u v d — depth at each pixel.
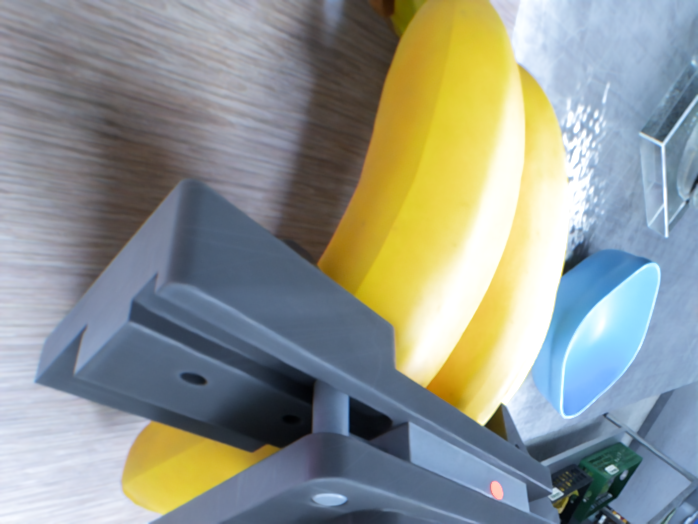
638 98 0.235
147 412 0.078
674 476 4.388
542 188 0.123
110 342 0.053
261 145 0.130
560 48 0.183
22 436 0.132
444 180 0.093
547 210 0.126
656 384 0.614
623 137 0.245
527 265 0.128
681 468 3.043
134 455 0.122
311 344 0.060
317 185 0.148
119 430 0.150
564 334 0.256
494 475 0.099
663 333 0.501
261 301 0.055
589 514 3.066
